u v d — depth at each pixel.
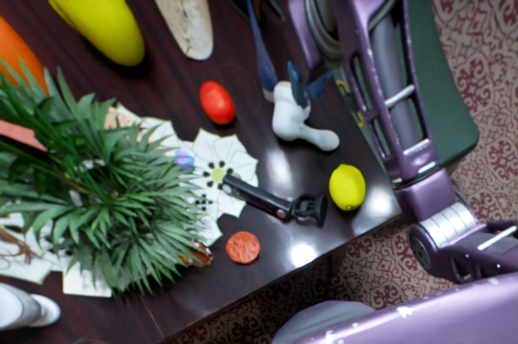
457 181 1.347
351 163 0.715
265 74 0.636
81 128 0.520
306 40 0.431
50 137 0.475
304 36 0.429
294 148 0.703
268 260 0.702
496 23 1.349
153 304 0.681
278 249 0.703
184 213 0.581
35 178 0.508
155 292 0.681
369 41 0.358
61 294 0.667
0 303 0.589
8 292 0.596
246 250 0.682
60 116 0.522
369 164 0.718
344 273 1.310
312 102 0.705
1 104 0.483
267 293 1.284
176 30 0.673
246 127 0.693
